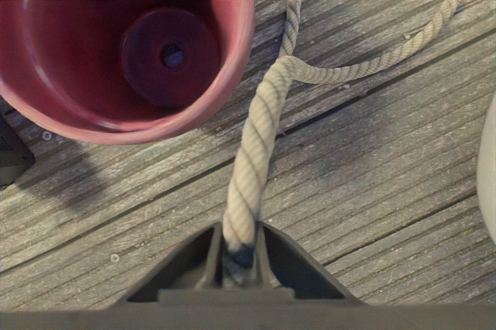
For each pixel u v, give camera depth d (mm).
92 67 222
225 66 147
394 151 276
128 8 239
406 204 280
